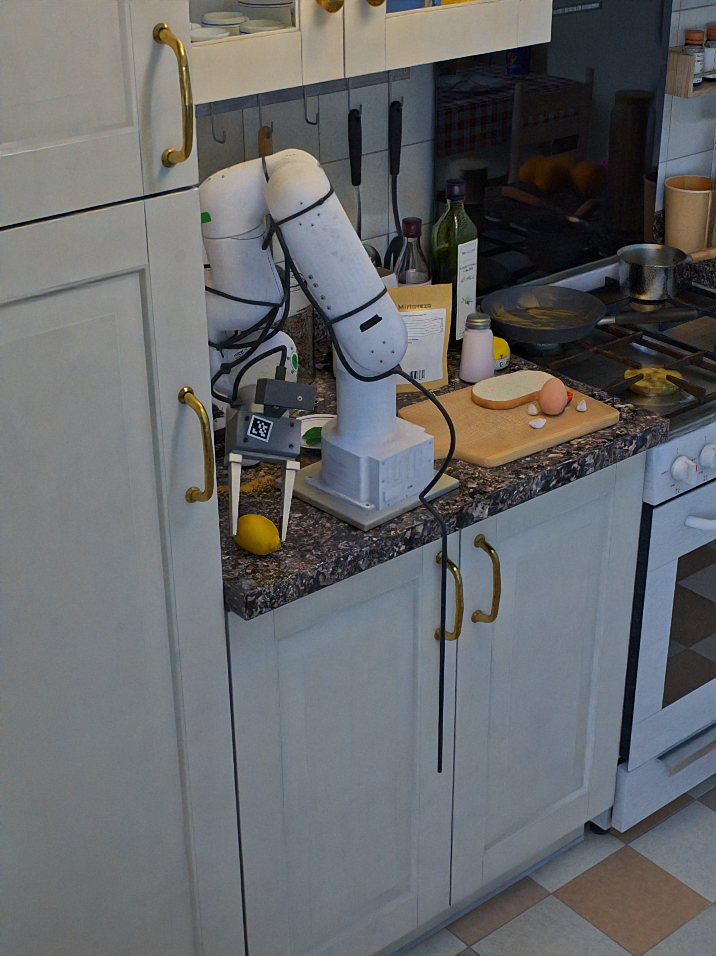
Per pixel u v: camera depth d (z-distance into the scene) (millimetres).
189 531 1724
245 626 1840
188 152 1489
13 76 1381
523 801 2400
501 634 2204
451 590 2080
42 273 1476
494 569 2063
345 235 1706
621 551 2321
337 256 1709
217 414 2082
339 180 2433
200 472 1703
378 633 2012
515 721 2302
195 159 1544
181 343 1619
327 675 1975
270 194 1716
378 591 1980
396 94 2446
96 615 1680
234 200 1763
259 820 1990
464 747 2237
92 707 1726
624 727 2531
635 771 2558
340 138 2403
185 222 1565
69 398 1551
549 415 2182
